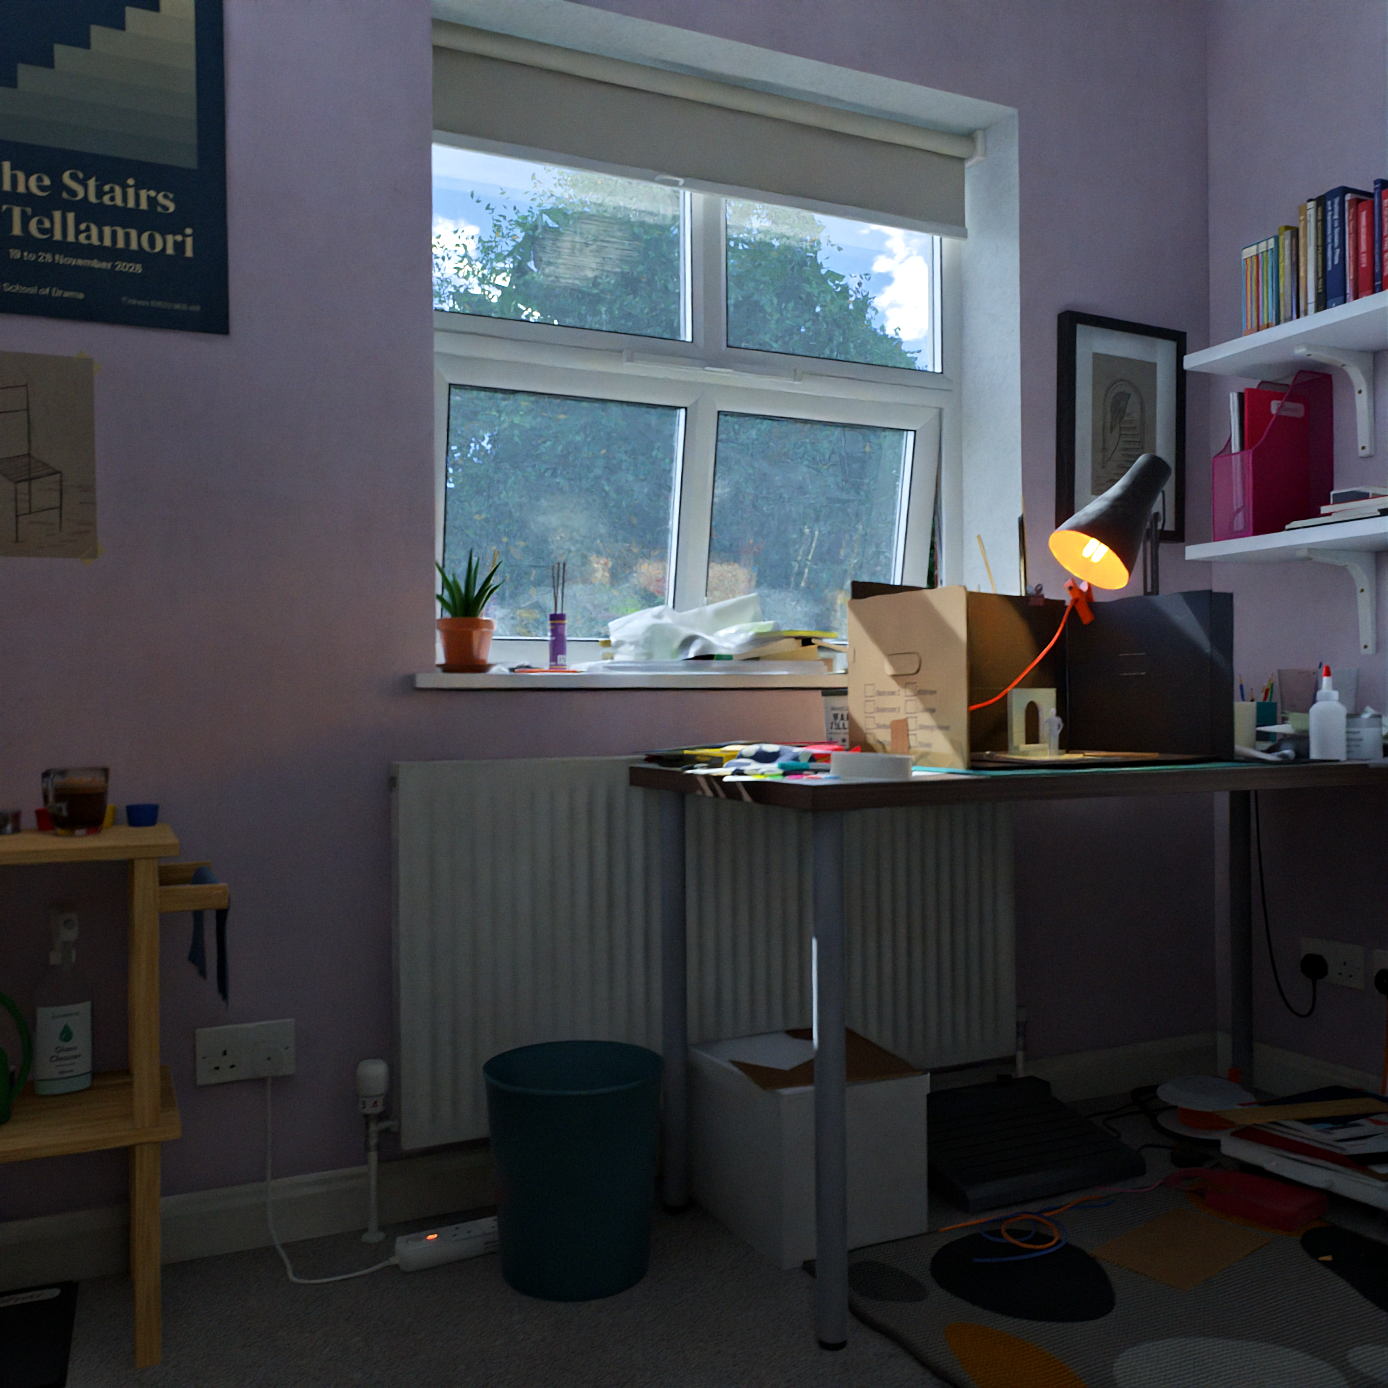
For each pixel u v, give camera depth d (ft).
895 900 7.794
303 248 6.604
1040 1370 5.139
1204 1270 5.992
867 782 5.289
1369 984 8.175
